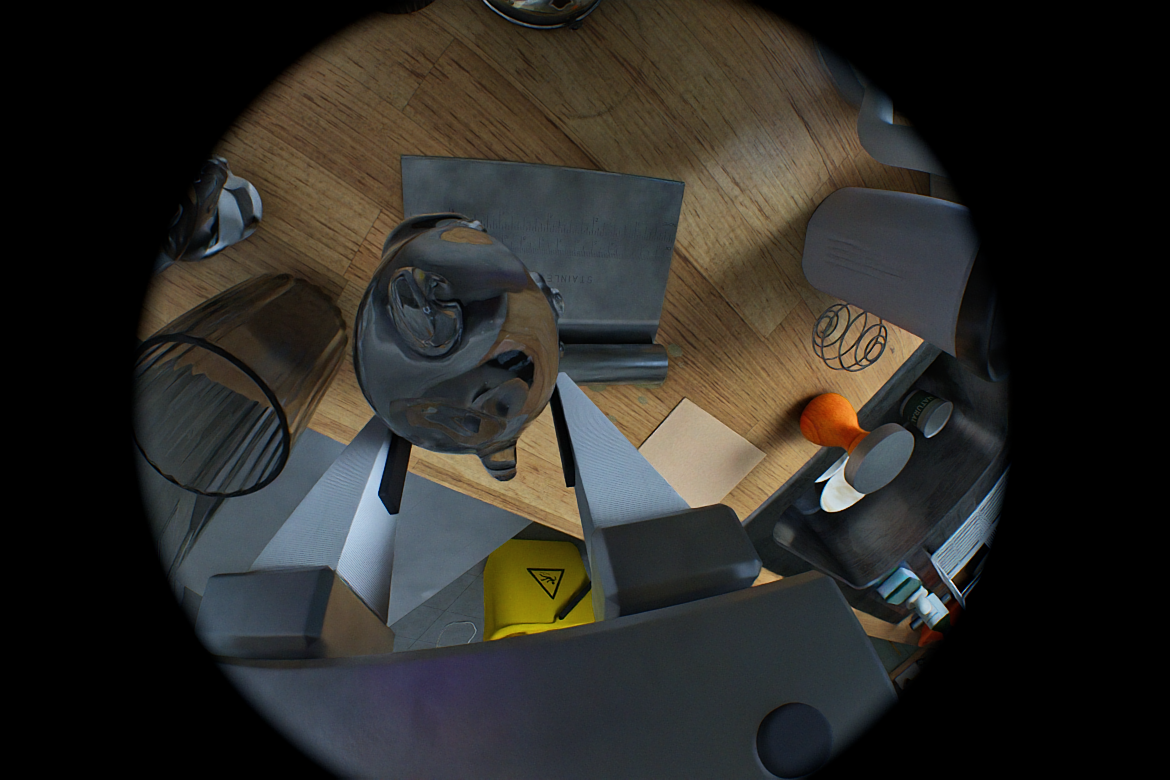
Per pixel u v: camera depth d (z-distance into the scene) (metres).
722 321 0.260
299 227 0.174
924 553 0.642
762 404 0.311
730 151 0.204
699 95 0.185
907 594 0.641
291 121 0.149
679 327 0.255
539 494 0.302
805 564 0.483
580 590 1.508
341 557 0.055
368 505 0.067
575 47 0.162
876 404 0.345
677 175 0.205
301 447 0.402
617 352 0.230
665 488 0.063
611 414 0.278
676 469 0.323
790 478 0.373
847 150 0.216
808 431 0.310
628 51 0.168
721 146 0.201
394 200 0.179
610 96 0.177
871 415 0.354
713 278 0.242
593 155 0.190
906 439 0.254
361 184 0.172
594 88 0.174
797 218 0.234
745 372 0.289
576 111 0.178
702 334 0.262
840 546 0.676
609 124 0.184
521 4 0.136
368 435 0.081
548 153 0.185
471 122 0.170
